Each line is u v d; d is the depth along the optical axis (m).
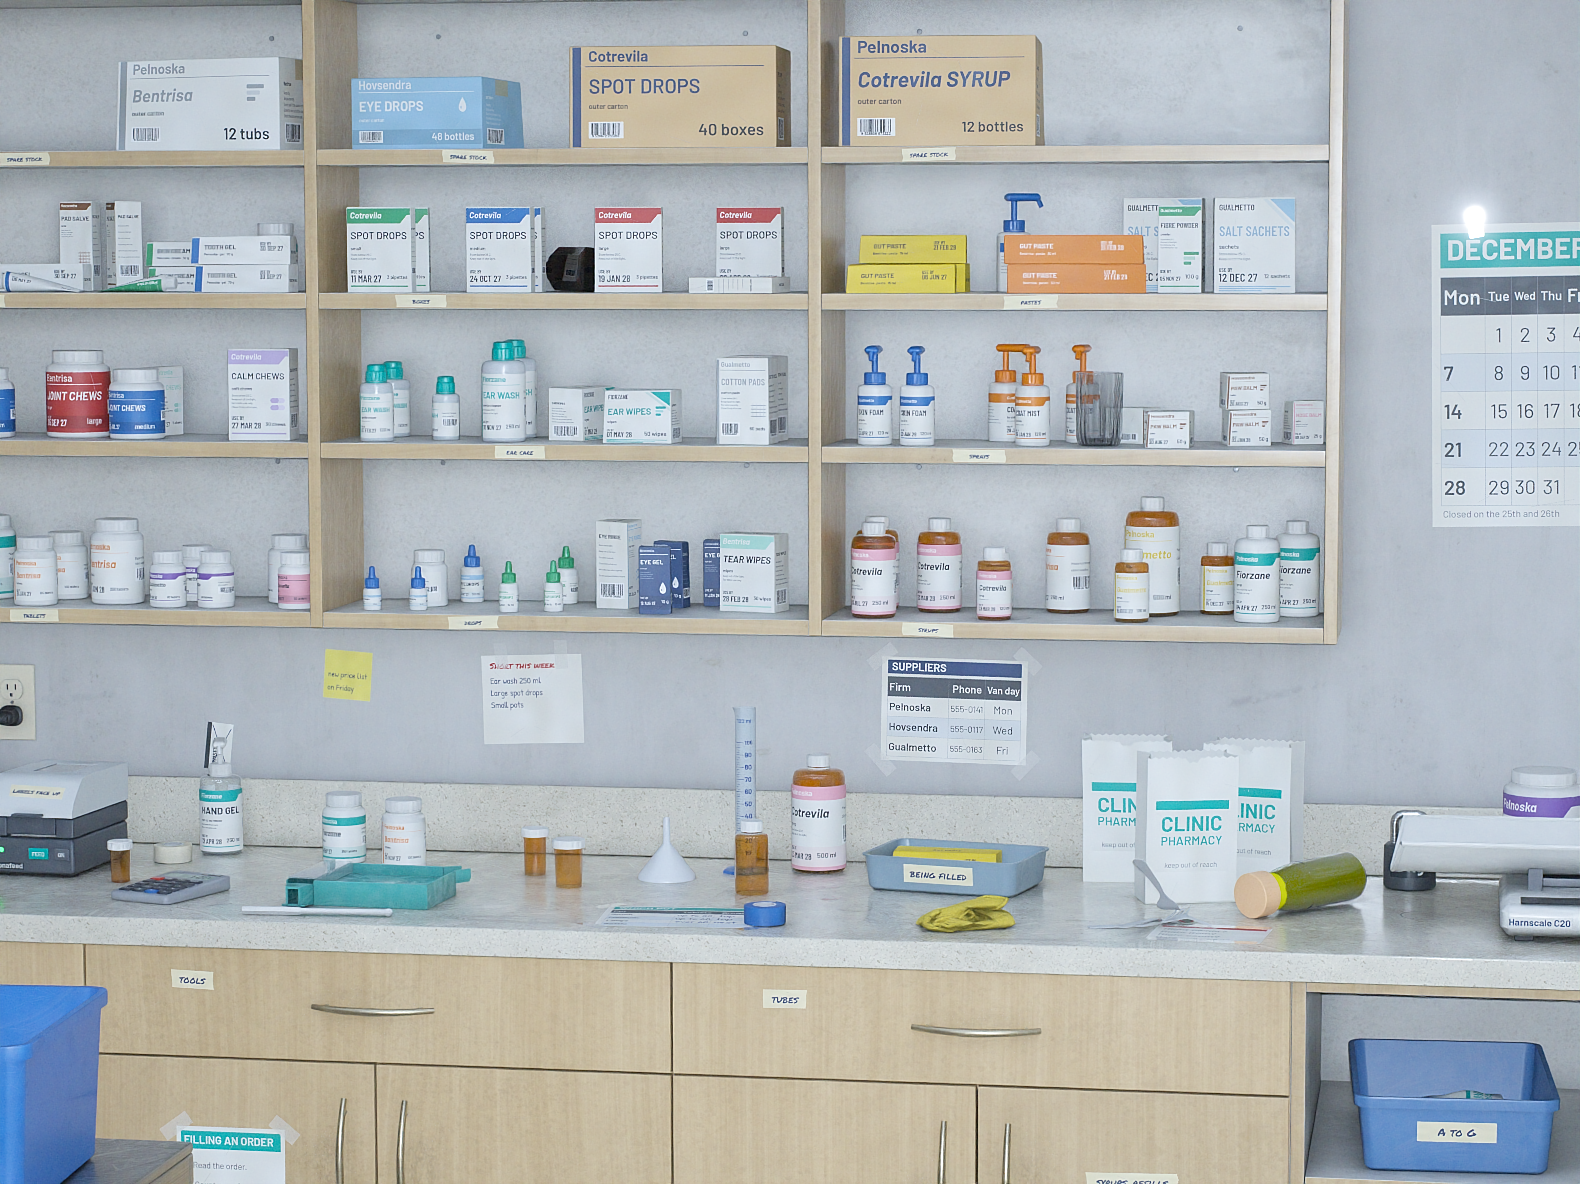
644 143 5.320
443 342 5.590
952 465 5.479
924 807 5.517
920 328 5.468
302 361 5.629
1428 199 5.338
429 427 5.605
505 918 5.097
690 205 5.508
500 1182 5.068
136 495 5.692
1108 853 5.371
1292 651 5.430
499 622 5.398
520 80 5.533
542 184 5.542
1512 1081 5.233
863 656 5.536
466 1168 5.074
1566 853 4.962
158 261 5.574
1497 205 5.323
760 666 5.563
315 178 5.381
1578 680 5.365
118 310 5.669
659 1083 5.018
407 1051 5.073
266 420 5.474
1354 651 5.415
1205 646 5.450
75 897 5.263
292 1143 5.110
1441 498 5.369
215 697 5.709
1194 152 5.171
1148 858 5.189
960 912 5.006
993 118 5.234
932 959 4.927
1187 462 5.212
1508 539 5.363
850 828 5.539
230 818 5.610
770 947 4.962
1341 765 5.433
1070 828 5.484
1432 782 5.414
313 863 5.541
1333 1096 5.356
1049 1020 4.921
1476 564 5.374
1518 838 5.166
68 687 5.747
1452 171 5.329
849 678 5.542
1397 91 5.331
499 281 5.401
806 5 5.452
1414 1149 4.920
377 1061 5.081
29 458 5.715
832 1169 4.989
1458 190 5.330
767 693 5.565
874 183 5.460
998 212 5.434
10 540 5.647
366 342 5.609
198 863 5.543
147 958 5.123
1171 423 5.240
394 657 5.656
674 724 5.593
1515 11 5.294
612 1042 5.024
